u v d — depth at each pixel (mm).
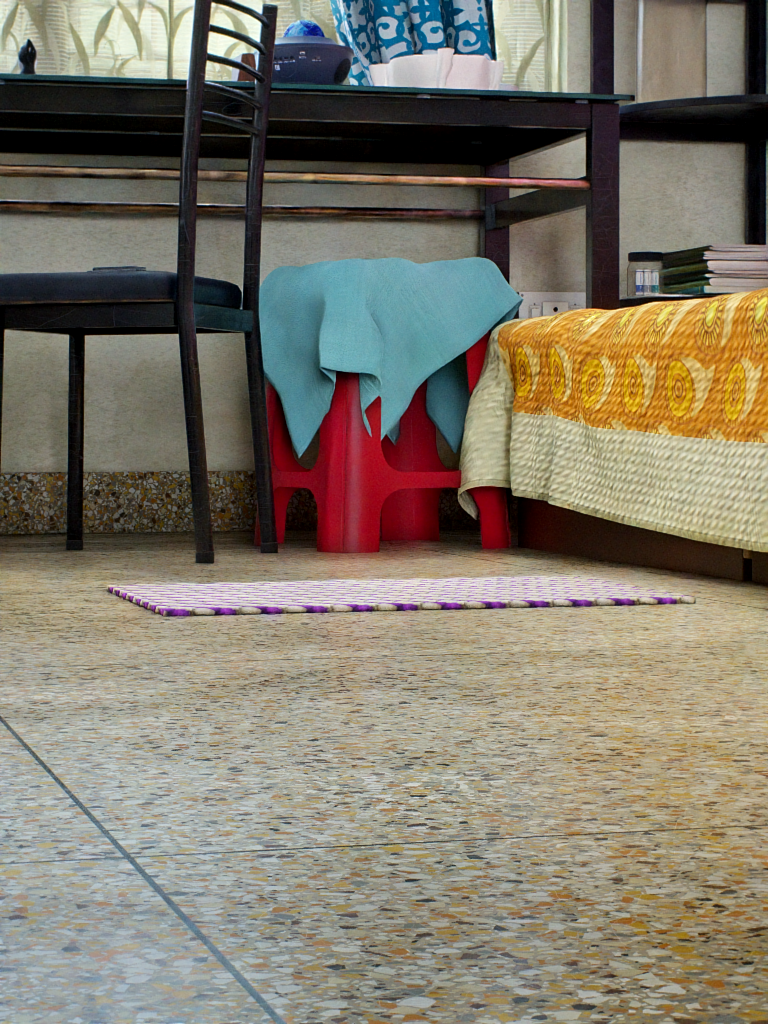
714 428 3010
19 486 4451
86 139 4393
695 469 3064
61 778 1368
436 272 3846
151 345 4519
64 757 1454
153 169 3838
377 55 4509
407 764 1419
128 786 1336
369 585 2881
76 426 3869
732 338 2966
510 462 3758
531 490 3698
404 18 4586
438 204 4657
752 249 4472
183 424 4540
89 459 4495
